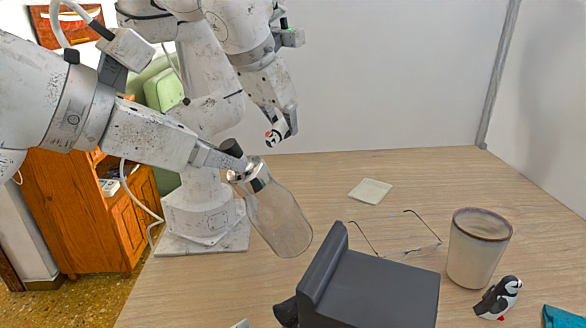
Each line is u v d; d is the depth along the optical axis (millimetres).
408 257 635
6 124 225
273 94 512
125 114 263
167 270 625
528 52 859
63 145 256
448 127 1058
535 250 641
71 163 1286
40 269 1494
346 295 301
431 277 311
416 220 738
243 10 424
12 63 219
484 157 1007
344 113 1021
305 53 933
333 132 1049
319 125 1036
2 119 222
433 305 285
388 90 993
